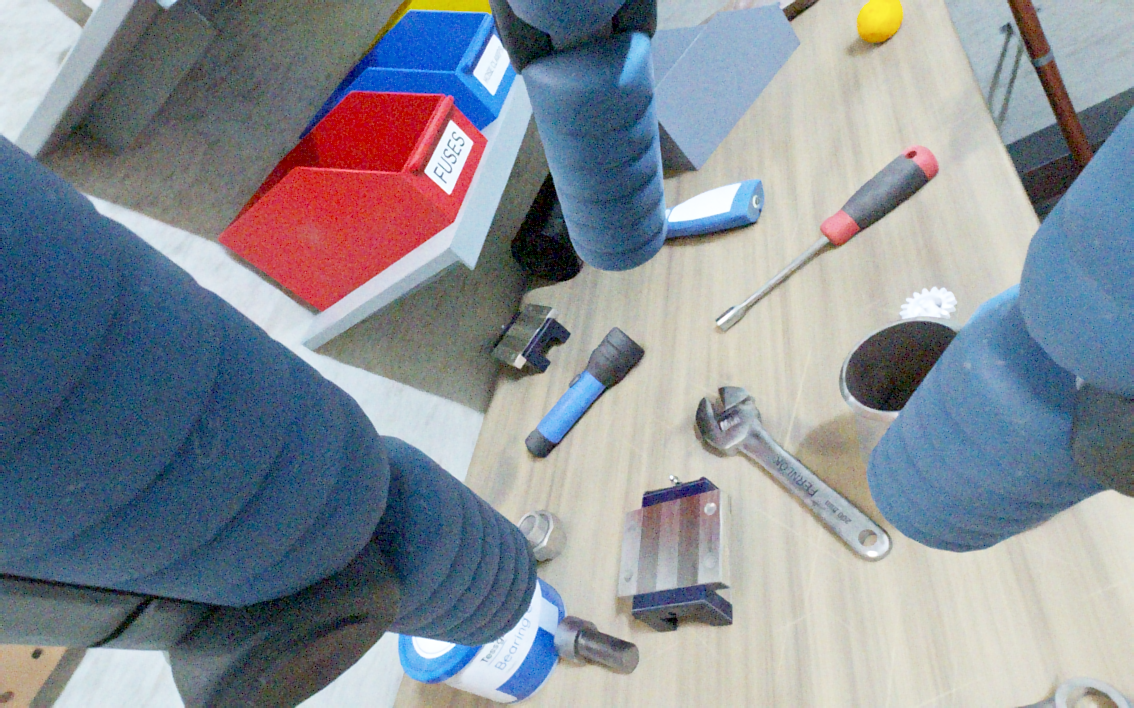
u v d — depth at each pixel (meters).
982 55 1.391
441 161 0.637
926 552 0.421
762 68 0.903
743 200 0.726
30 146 0.580
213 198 0.719
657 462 0.619
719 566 0.464
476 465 0.827
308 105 0.863
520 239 0.970
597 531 0.617
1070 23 1.333
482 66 0.754
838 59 0.833
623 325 0.795
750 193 0.726
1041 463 0.054
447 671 0.504
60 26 0.673
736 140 0.881
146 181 0.675
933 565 0.415
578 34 0.075
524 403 0.839
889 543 0.432
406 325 0.850
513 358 0.849
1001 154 0.574
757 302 0.660
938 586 0.406
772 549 0.489
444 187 0.626
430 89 0.732
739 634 0.468
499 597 0.074
